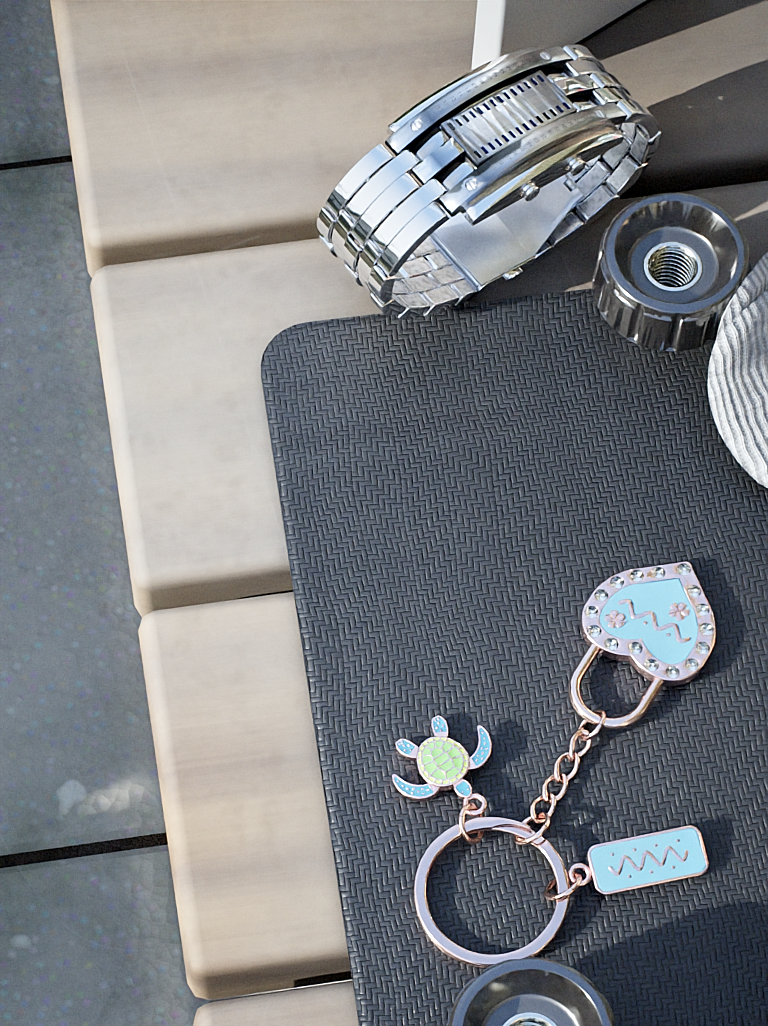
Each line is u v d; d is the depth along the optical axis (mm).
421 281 574
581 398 569
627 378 571
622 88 567
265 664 546
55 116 1474
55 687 1330
